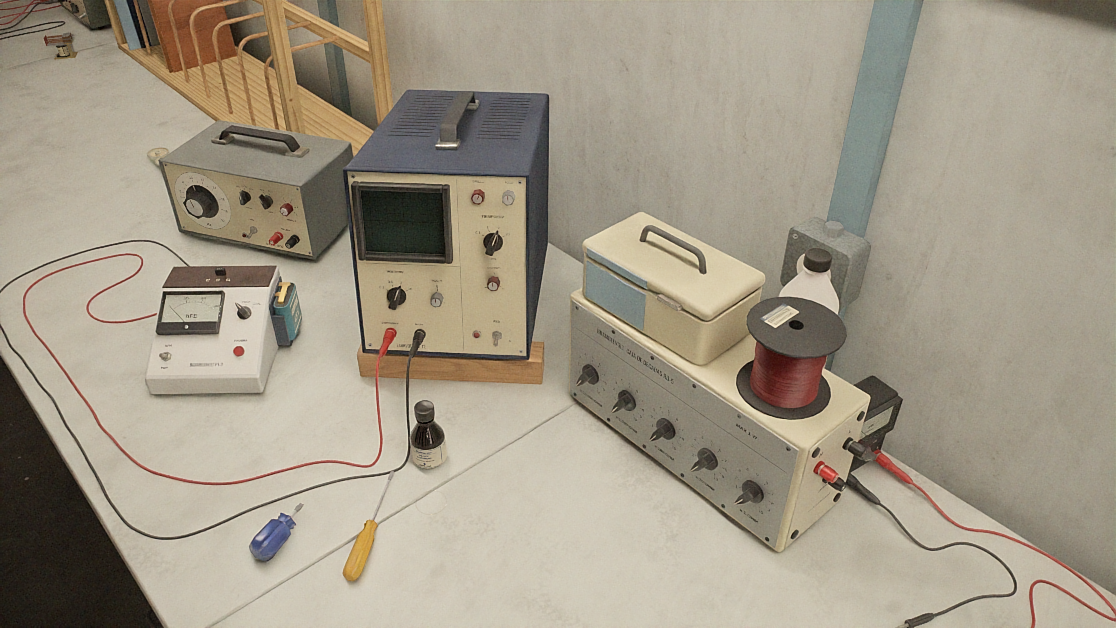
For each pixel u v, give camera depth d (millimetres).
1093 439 934
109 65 2093
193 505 1037
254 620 916
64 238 1492
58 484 2247
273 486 1061
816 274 977
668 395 1014
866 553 990
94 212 1560
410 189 1044
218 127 1501
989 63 859
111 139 1786
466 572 966
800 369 889
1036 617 925
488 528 1014
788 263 1075
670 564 976
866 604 937
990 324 972
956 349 1018
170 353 1174
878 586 955
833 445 927
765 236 1170
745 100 1104
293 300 1249
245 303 1210
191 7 1993
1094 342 892
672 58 1167
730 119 1134
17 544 2097
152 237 1496
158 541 995
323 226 1431
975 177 917
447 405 1175
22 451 2336
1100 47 780
